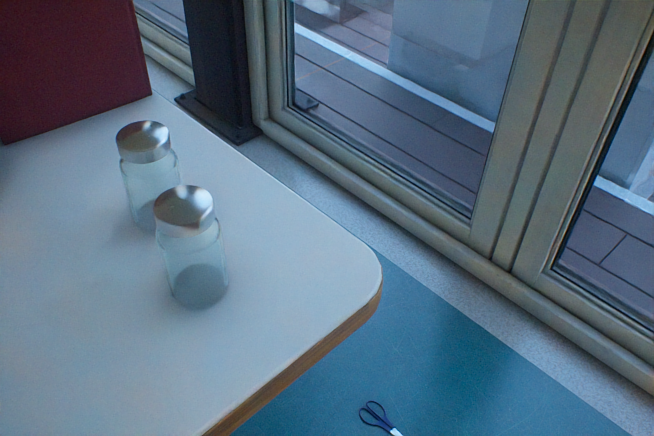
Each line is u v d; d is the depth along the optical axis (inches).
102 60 21.37
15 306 15.81
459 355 49.08
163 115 22.54
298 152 67.59
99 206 18.74
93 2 20.02
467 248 55.38
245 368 14.58
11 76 19.69
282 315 15.78
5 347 14.88
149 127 16.28
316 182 64.99
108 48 21.26
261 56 64.51
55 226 18.05
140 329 15.36
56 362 14.59
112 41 21.21
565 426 44.72
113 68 21.81
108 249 17.40
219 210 18.73
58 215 18.40
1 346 14.90
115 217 18.39
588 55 39.19
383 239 58.79
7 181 19.53
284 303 16.08
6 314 15.62
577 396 46.58
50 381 14.21
